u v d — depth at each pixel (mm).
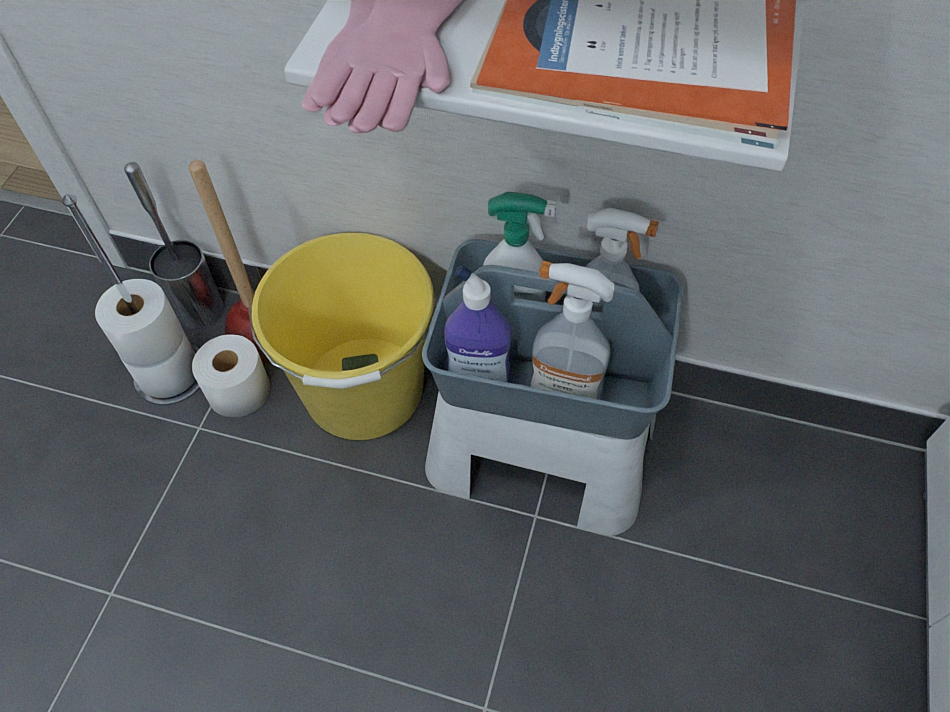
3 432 1467
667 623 1259
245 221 1446
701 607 1272
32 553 1342
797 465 1400
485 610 1276
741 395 1433
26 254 1697
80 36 1196
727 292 1245
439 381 1138
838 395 1360
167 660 1244
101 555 1338
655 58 784
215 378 1406
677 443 1428
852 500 1363
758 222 1117
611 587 1292
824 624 1254
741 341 1328
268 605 1287
